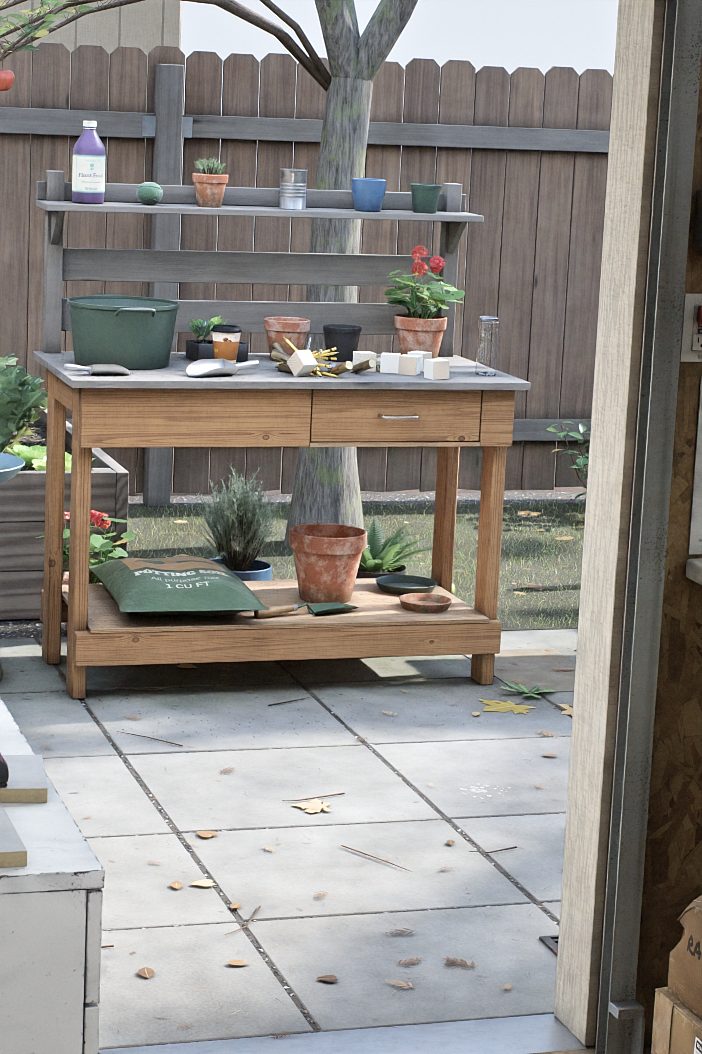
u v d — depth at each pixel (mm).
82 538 6240
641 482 3973
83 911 2774
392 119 9191
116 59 8837
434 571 7019
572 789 4225
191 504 9215
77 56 8792
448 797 5609
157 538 8501
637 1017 4074
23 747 3249
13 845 2785
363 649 6490
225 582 6444
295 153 9102
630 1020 4115
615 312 4020
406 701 6451
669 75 3851
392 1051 4128
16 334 8920
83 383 6092
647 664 3995
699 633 4085
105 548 6874
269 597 6722
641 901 4077
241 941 4626
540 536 8864
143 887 4905
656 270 3909
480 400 6454
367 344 9333
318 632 6443
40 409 7692
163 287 8957
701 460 4019
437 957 4589
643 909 4154
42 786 3016
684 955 3733
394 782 5708
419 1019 4284
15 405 7608
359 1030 4219
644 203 3920
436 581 7003
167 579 6434
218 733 6058
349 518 8376
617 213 4007
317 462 8332
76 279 6621
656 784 4116
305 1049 4119
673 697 4093
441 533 6955
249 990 4383
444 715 6327
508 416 6486
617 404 4016
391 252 9291
